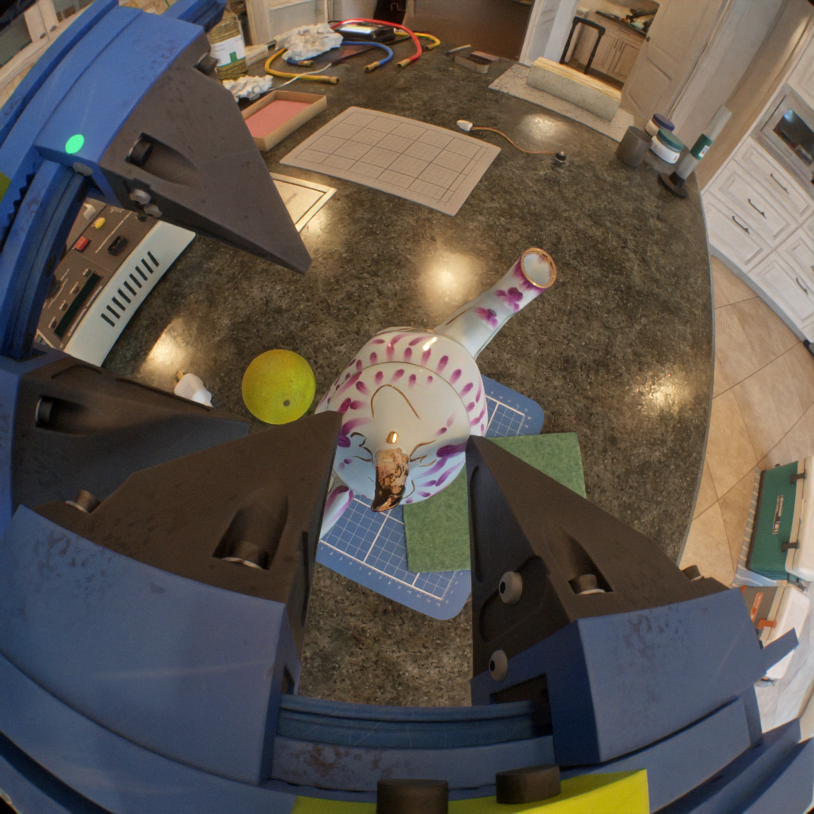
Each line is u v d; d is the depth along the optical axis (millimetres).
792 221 1088
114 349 362
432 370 106
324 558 314
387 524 327
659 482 358
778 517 1074
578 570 54
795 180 875
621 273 444
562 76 559
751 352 1565
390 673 286
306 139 489
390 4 1420
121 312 348
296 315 388
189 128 54
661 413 384
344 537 321
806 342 1639
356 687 279
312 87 563
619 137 583
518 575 57
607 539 59
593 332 408
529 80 609
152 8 674
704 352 419
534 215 462
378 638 297
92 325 309
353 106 534
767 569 1018
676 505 351
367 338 384
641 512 346
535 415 368
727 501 1282
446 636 301
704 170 1401
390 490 68
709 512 1262
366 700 275
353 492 112
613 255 453
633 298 432
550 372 387
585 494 349
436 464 99
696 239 500
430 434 95
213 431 89
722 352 1531
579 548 57
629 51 2099
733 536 1231
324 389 365
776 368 1562
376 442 91
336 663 286
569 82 565
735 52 695
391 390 95
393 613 305
